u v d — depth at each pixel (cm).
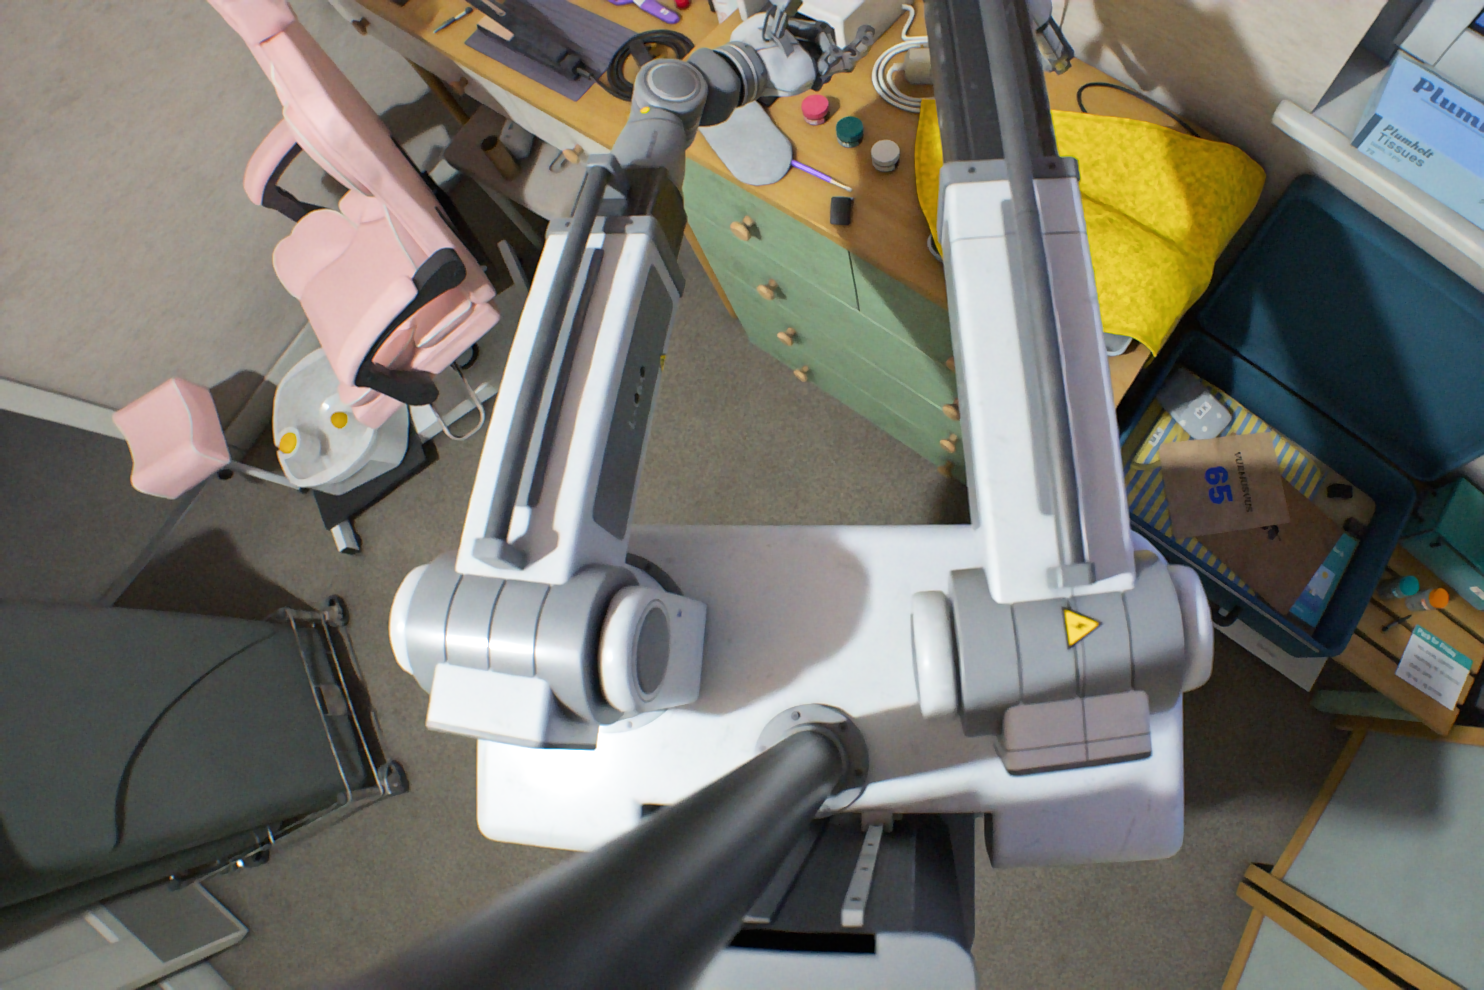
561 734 41.2
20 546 170.8
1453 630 120.8
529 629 40.1
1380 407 111.1
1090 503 41.7
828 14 86.6
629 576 46.5
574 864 17.3
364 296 133.4
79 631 99.5
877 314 106.7
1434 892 99.4
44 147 111.3
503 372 172.5
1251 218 103.1
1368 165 78.9
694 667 54.1
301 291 136.4
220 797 109.0
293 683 137.7
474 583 41.5
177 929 138.6
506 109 125.4
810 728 54.5
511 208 168.7
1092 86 94.8
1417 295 90.6
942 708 41.6
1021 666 39.8
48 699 91.3
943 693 41.1
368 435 152.4
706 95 58.3
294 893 151.8
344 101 93.2
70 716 92.8
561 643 39.9
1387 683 119.1
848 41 90.9
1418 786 119.3
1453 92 74.3
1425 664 119.5
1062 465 39.0
